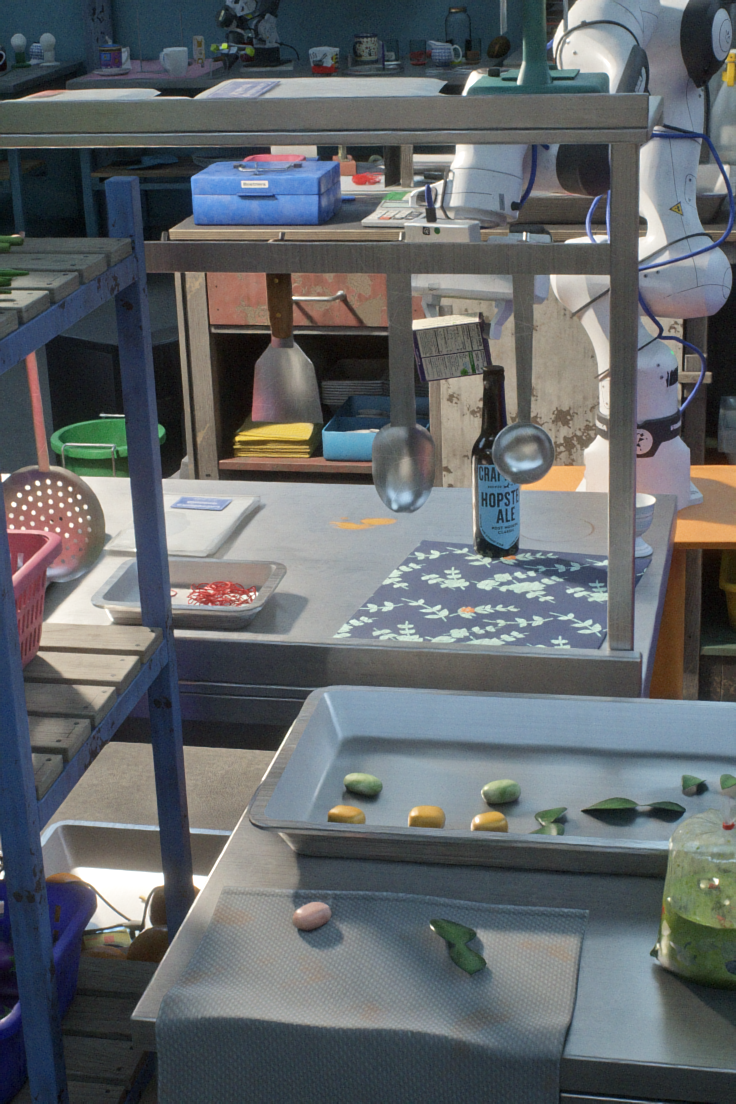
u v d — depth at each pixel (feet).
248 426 12.604
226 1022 4.612
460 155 7.536
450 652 6.308
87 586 7.422
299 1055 4.599
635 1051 4.475
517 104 5.648
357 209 12.338
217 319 12.124
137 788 11.553
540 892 5.160
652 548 7.546
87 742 5.496
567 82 5.871
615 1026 4.571
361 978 4.800
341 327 11.997
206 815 11.199
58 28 25.650
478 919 5.036
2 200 26.655
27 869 5.114
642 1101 4.482
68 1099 5.447
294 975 4.824
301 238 11.769
